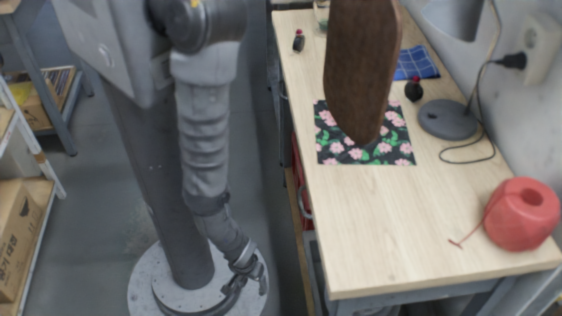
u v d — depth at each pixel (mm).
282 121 1776
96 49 819
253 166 2124
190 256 1373
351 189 925
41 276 1706
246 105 2444
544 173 854
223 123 786
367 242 834
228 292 1210
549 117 824
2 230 1455
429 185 931
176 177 1118
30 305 1618
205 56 681
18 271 1528
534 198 791
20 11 1694
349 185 932
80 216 1915
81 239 1831
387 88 826
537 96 854
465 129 1026
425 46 1312
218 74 707
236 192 2012
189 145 794
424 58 1238
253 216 1918
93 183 2049
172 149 1053
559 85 787
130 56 735
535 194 786
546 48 772
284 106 1676
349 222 866
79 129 2313
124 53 733
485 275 802
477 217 872
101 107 2440
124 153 2187
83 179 2067
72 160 2154
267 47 2320
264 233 1857
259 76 2632
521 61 817
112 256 1775
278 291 1672
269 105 2443
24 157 1929
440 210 885
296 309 1620
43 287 1672
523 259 803
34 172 2014
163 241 1320
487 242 830
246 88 2551
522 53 822
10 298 1456
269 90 2532
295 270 1734
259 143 2234
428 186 929
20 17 1692
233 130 2302
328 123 1067
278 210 1940
